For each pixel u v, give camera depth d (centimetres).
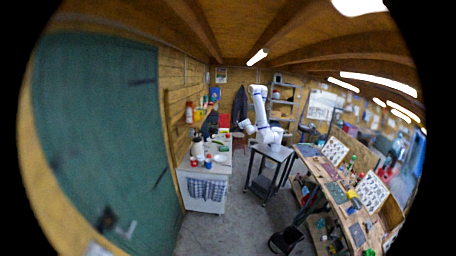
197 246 114.3
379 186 45.5
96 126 37.9
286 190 203.5
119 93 50.8
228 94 320.9
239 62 288.0
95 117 36.9
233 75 301.7
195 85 178.7
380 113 264.5
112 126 48.6
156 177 92.9
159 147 99.3
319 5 22.0
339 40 56.4
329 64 131.6
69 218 13.2
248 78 301.5
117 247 32.8
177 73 122.7
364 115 278.8
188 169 128.1
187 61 146.5
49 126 13.0
